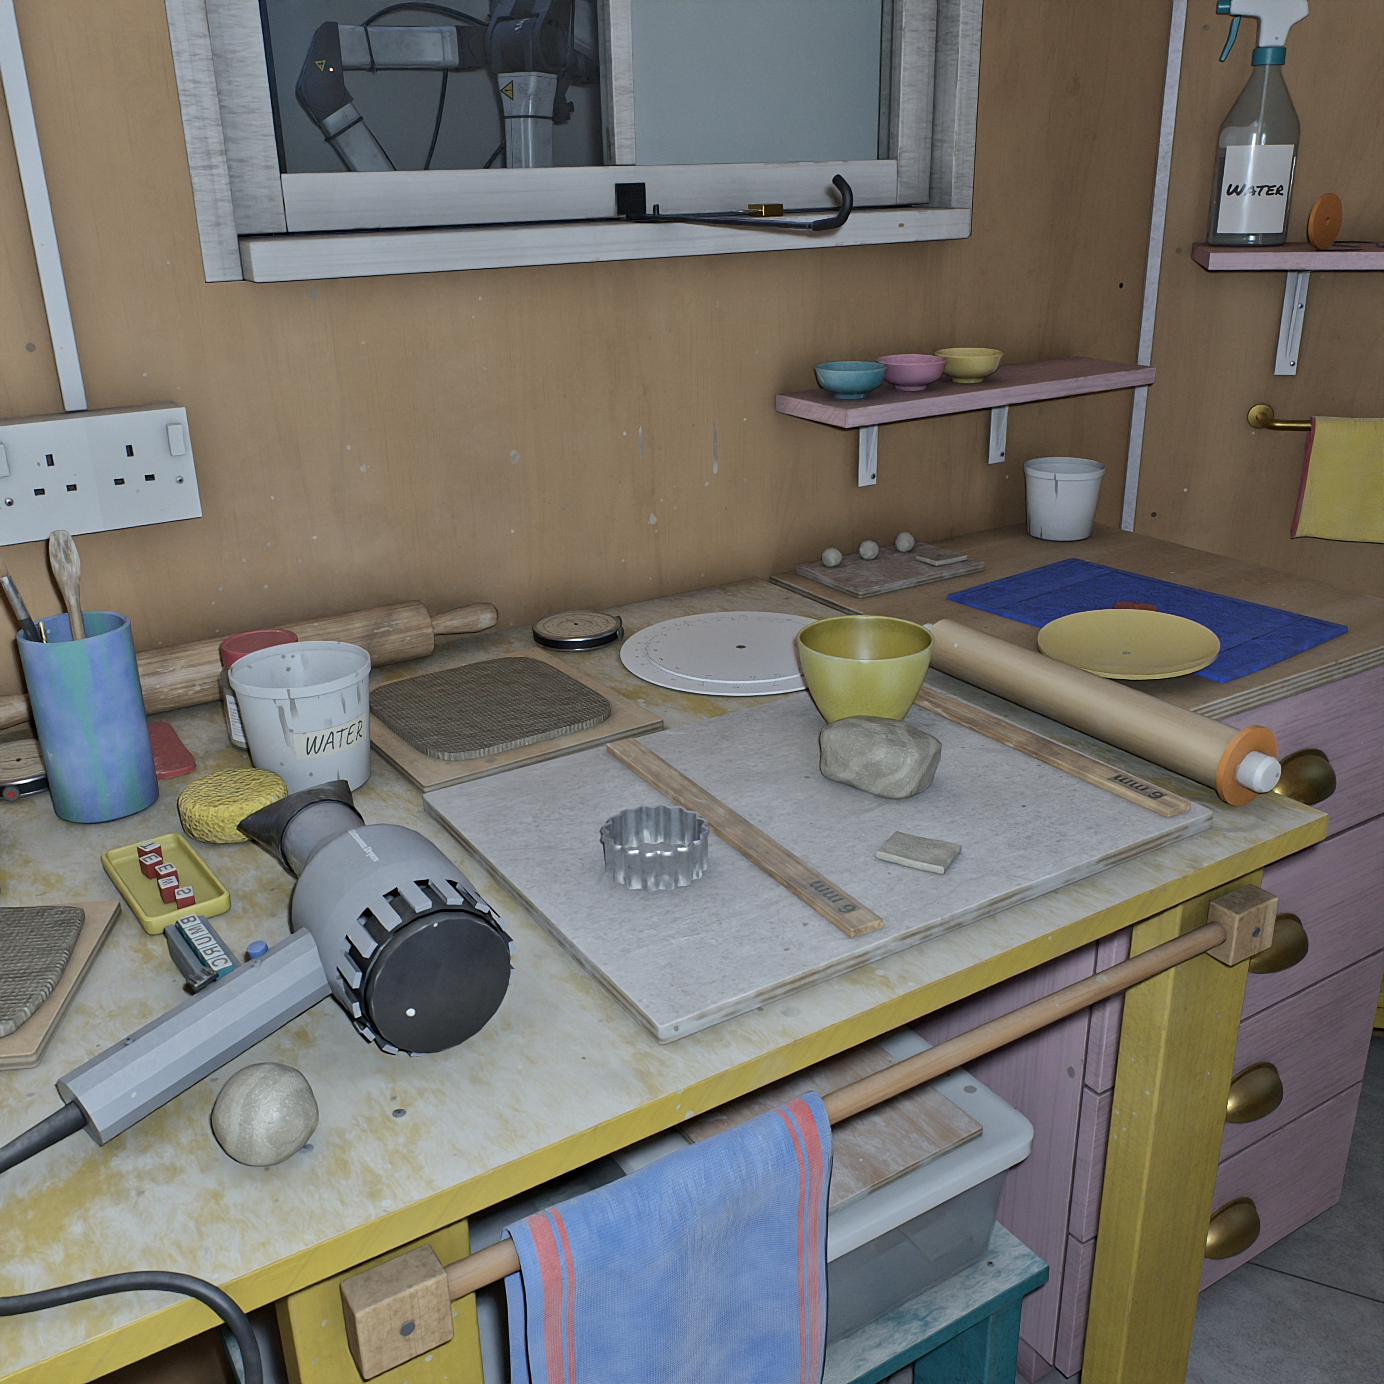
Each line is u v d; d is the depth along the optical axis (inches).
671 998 27.26
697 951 28.85
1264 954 48.07
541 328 47.65
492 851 33.21
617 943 29.21
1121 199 60.74
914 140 55.23
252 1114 22.94
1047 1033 47.83
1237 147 57.36
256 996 25.52
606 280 48.43
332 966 25.87
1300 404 63.52
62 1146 24.17
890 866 32.13
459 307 45.82
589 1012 27.66
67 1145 24.20
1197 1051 38.09
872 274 54.62
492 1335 41.96
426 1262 24.47
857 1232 38.68
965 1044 31.00
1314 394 63.23
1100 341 62.75
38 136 37.82
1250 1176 54.13
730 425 53.15
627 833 33.13
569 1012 27.68
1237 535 66.31
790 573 56.45
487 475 48.24
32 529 39.49
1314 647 46.93
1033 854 32.54
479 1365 26.84
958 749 38.35
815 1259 29.40
